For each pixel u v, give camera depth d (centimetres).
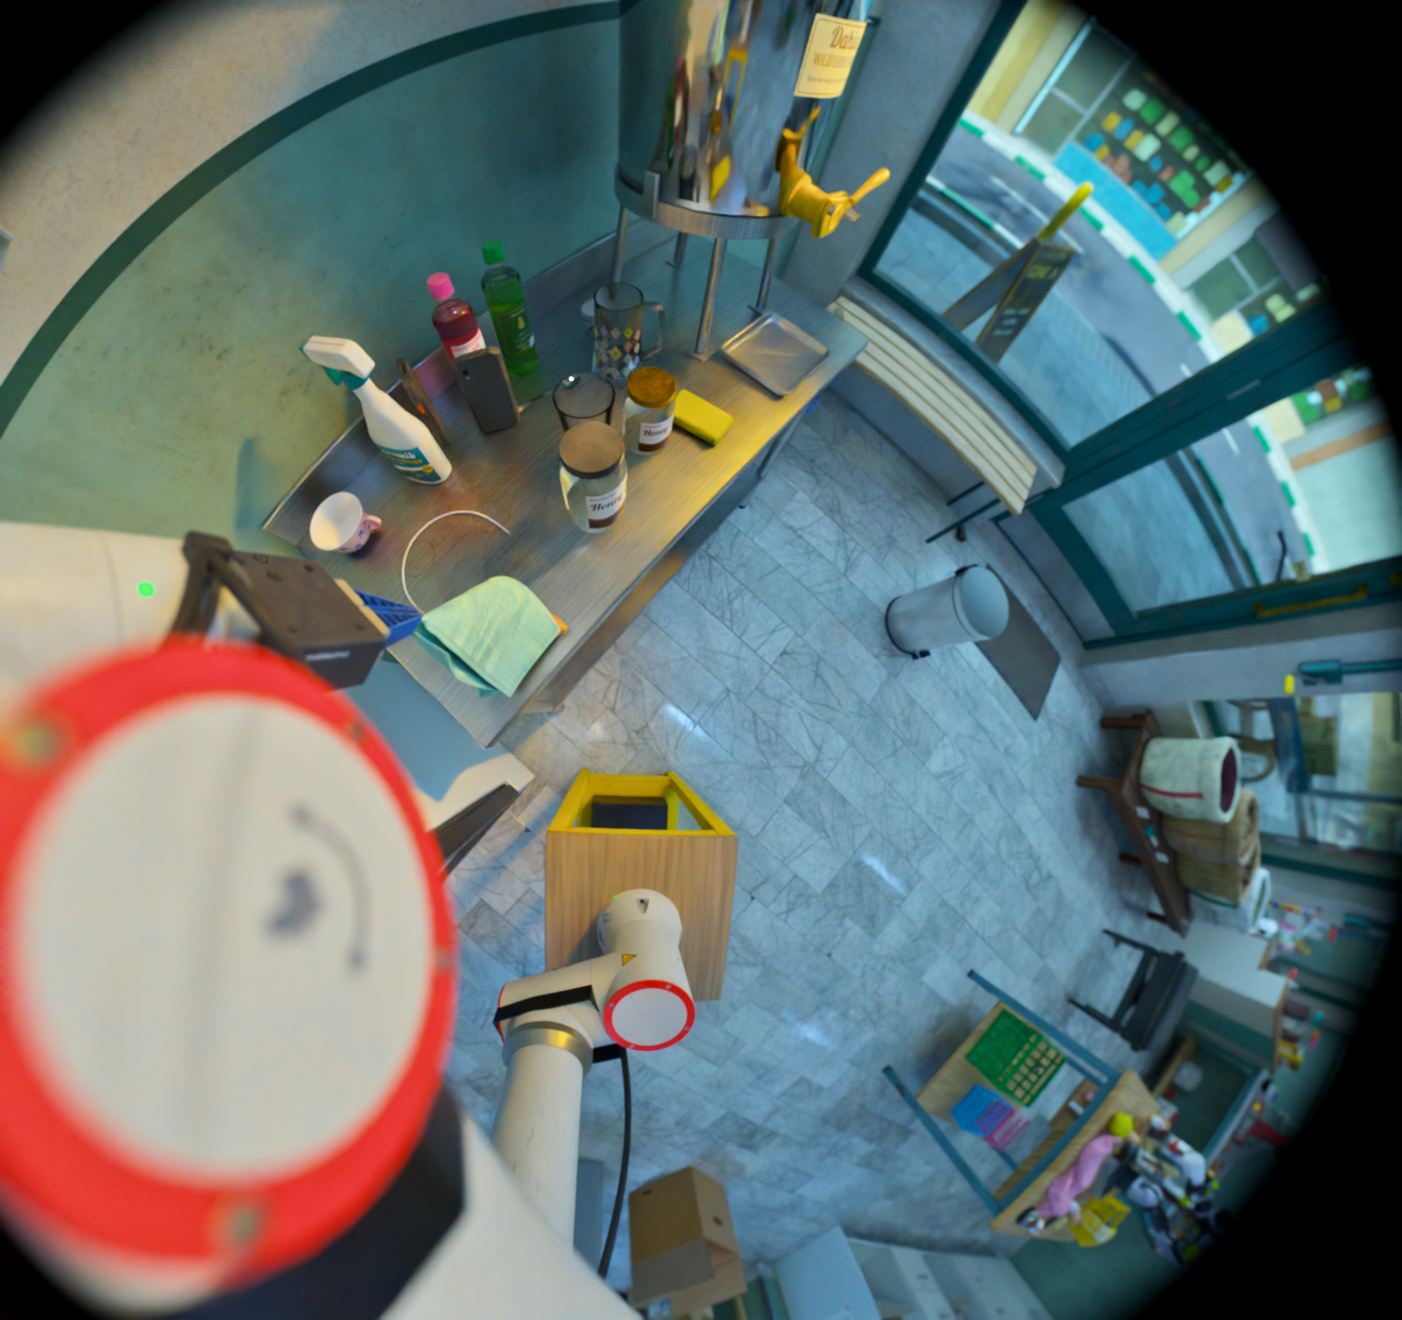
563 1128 24.3
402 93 16.8
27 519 18.1
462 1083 119.8
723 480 56.0
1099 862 125.4
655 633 133.1
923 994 122.4
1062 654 133.3
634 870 58.8
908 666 132.6
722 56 14.9
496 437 56.5
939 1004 121.8
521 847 127.9
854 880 126.8
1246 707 113.5
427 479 53.9
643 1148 117.2
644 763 130.1
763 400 57.2
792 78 15.9
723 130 22.7
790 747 130.4
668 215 34.9
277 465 43.5
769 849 127.8
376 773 6.8
